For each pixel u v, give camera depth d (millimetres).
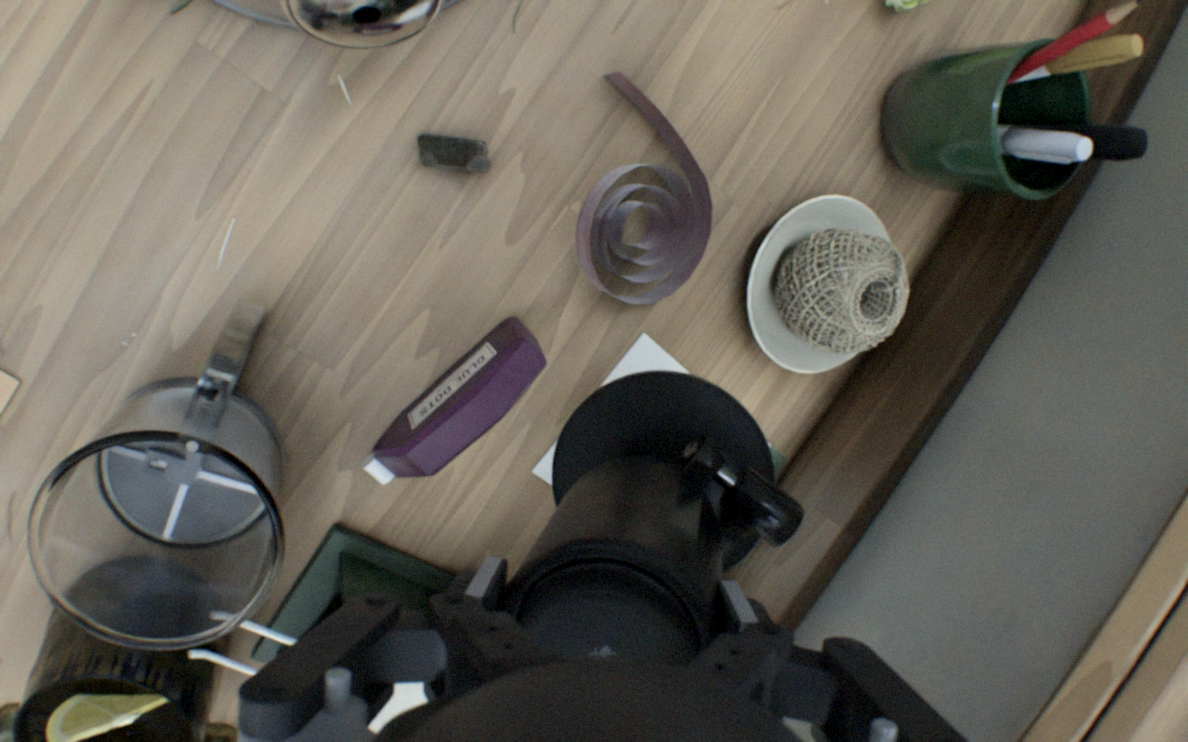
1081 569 315
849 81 411
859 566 414
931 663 348
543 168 358
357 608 161
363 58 313
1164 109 400
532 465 401
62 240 285
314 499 359
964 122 355
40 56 263
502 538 406
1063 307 395
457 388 335
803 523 437
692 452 252
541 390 391
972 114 349
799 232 422
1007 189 359
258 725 114
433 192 341
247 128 303
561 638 192
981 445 393
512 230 360
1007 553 348
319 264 330
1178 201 366
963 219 465
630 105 366
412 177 335
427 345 360
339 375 347
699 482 249
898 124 400
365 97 318
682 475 251
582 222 363
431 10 191
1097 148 332
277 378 337
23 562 311
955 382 413
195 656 286
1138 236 377
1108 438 336
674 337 413
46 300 289
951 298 439
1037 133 324
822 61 401
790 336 440
